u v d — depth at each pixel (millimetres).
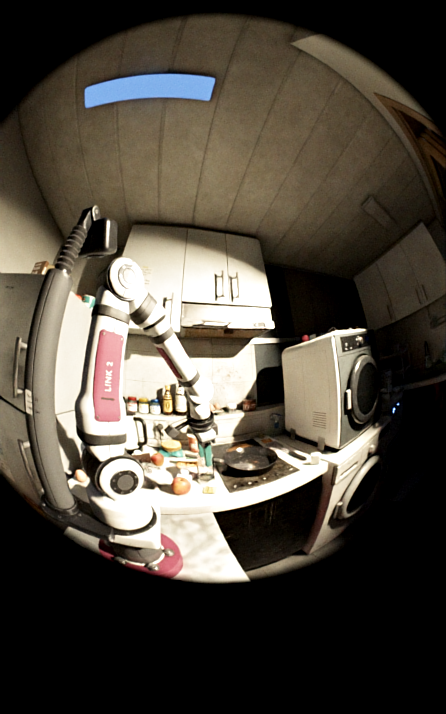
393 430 530
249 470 417
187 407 964
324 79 210
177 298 927
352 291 1869
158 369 1025
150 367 1017
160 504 235
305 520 223
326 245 1351
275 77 285
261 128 558
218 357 1153
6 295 291
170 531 127
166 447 617
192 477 417
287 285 1577
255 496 293
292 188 880
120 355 207
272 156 701
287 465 446
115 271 222
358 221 1023
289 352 967
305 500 291
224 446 735
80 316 594
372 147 446
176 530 135
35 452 59
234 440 819
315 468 365
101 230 255
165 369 1037
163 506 230
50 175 541
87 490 82
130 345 1040
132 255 968
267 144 638
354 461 349
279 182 853
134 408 816
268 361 1226
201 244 1120
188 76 284
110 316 207
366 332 730
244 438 836
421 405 459
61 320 175
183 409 881
